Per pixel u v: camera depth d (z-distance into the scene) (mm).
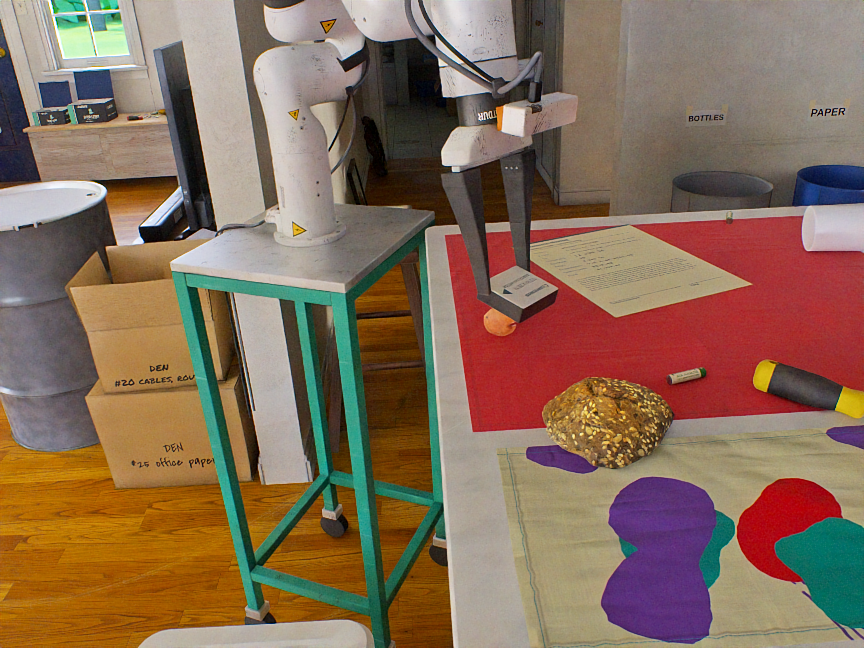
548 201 4314
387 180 4894
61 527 1935
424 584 1704
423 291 1426
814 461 624
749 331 840
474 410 720
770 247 1071
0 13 4819
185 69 2327
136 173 4932
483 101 681
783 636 466
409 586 1700
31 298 2026
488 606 502
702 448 648
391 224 1309
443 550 1727
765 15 2670
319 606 1658
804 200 2728
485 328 878
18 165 5280
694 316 881
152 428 1979
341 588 1704
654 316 886
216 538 1873
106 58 5026
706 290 944
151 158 4886
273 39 1919
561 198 4208
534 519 576
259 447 2003
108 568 1793
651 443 632
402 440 2223
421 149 5659
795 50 2730
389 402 2419
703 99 2800
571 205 4225
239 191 1679
